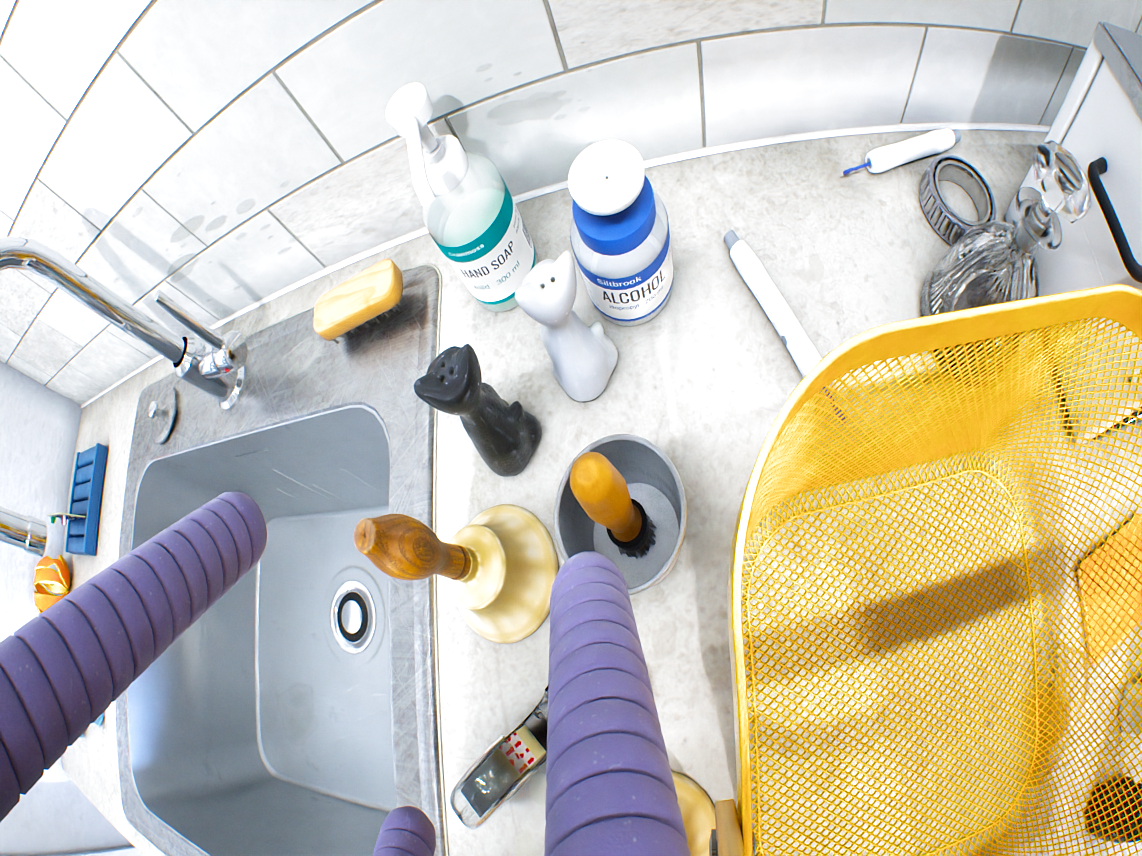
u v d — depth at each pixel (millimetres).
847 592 268
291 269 471
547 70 315
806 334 307
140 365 584
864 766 232
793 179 355
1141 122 102
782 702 262
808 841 230
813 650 266
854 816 224
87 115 239
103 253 374
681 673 287
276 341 477
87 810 568
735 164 374
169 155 307
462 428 380
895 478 276
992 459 248
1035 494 222
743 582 290
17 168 237
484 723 313
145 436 535
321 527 700
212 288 471
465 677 326
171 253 407
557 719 62
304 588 681
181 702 517
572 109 347
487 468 365
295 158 350
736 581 132
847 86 311
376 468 552
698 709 278
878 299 309
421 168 235
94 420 629
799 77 311
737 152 376
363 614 639
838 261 326
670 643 295
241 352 429
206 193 355
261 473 559
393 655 344
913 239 310
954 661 229
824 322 318
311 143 340
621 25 285
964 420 211
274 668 661
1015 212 259
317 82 294
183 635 551
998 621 223
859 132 345
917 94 301
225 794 500
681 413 333
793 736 254
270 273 470
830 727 248
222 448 489
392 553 202
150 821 370
